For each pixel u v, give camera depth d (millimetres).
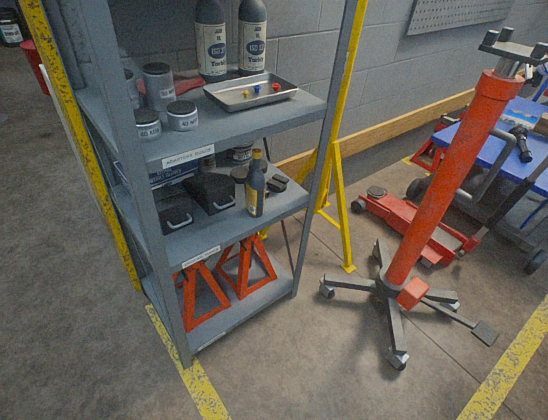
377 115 1935
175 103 733
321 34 1310
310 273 1638
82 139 962
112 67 498
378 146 2168
